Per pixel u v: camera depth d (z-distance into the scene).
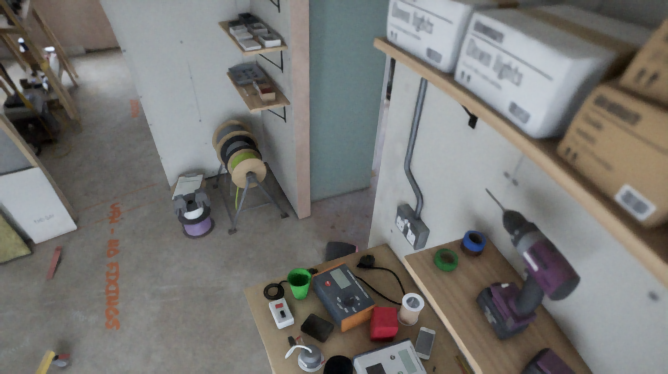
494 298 0.732
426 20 0.517
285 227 2.697
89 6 4.590
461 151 0.876
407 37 0.573
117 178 3.045
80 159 3.245
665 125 0.296
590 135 0.361
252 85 2.110
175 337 2.170
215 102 2.464
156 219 2.731
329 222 2.739
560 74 0.359
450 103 0.834
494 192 0.826
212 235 2.638
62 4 4.490
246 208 2.804
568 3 0.496
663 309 0.521
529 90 0.405
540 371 0.657
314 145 2.413
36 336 2.122
